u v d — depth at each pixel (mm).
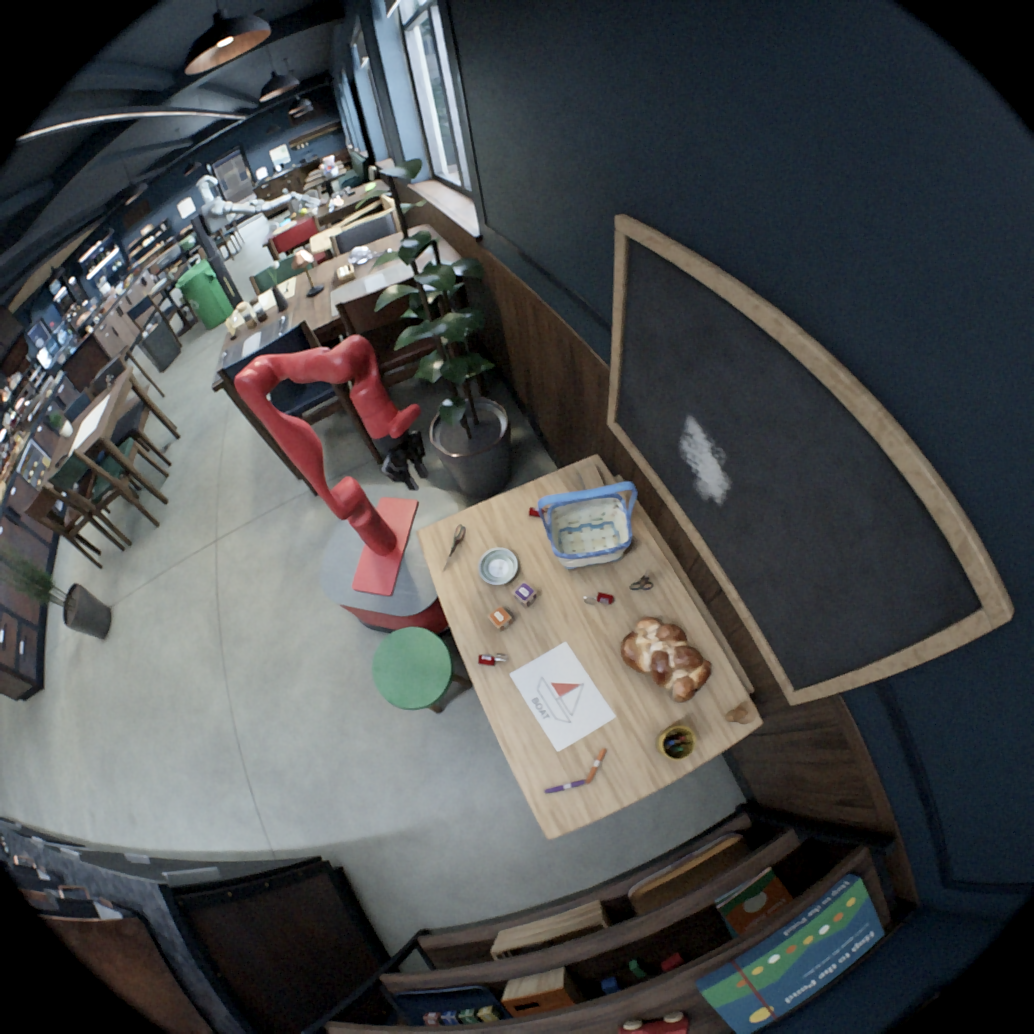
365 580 1284
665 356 684
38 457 1883
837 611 486
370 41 1120
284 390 1625
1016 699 164
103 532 1688
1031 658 150
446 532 1100
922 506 295
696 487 781
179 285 2645
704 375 605
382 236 1836
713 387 597
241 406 1447
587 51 343
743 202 352
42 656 1422
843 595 465
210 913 375
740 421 570
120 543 1846
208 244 1985
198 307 2978
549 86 484
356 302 1223
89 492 1613
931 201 136
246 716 1338
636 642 864
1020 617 173
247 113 3799
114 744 1190
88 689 1352
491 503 1132
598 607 961
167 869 555
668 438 807
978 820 167
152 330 2681
